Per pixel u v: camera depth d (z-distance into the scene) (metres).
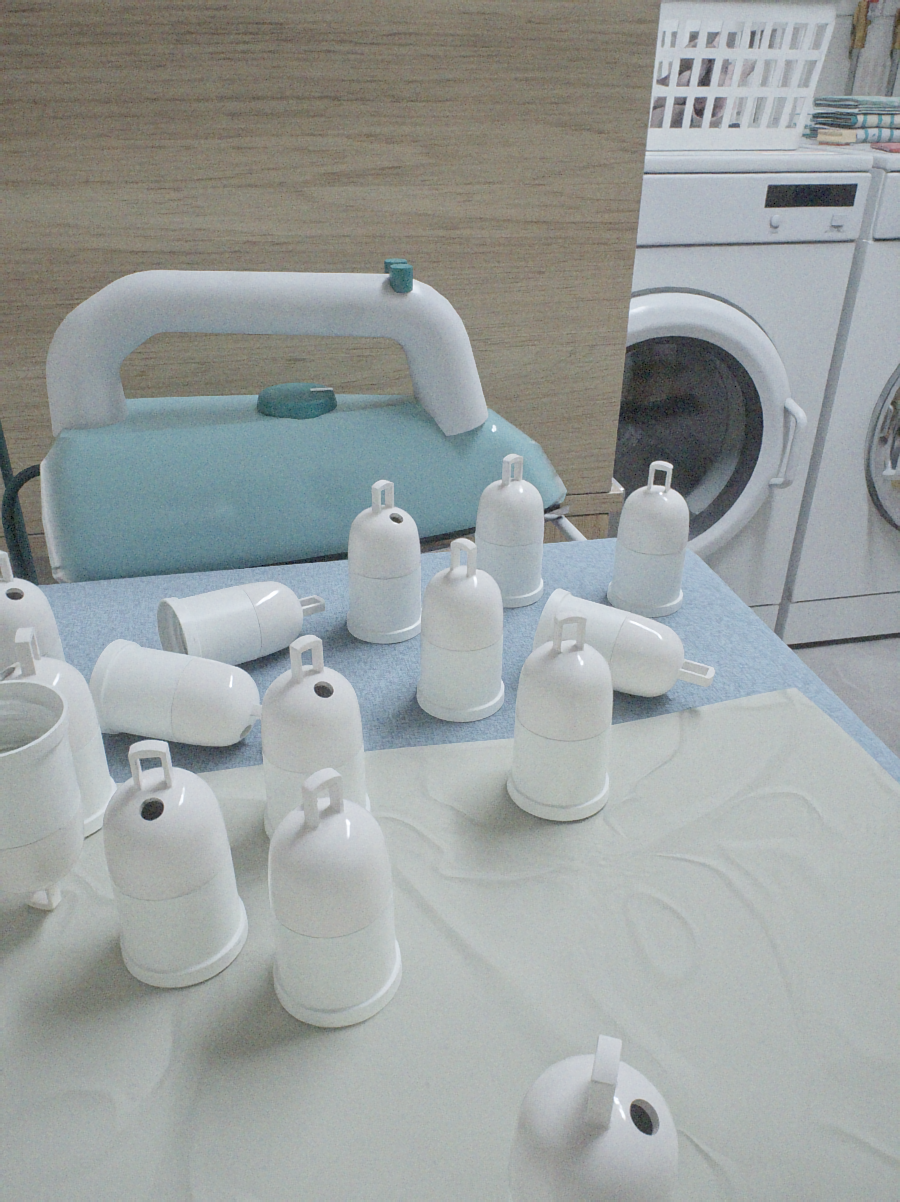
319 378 0.661
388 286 0.466
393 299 0.466
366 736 0.342
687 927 0.265
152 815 0.253
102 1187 0.202
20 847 0.241
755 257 1.607
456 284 0.649
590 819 0.304
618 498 0.755
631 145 0.628
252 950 0.257
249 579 0.447
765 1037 0.235
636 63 0.605
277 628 0.374
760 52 1.549
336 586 0.442
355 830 0.222
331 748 0.273
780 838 0.297
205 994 0.245
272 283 0.455
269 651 0.378
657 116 1.634
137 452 0.452
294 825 0.223
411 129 0.597
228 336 0.635
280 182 0.596
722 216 1.555
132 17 0.540
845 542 1.936
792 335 1.690
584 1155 0.157
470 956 0.255
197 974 0.246
